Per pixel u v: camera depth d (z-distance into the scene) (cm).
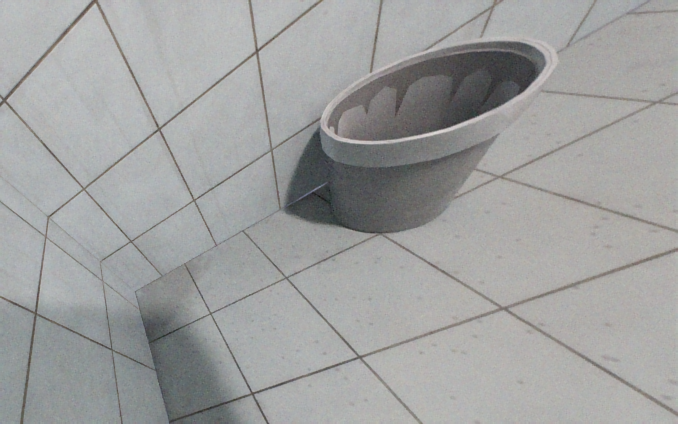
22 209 46.6
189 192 56.3
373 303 43.6
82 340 41.1
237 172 54.8
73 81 37.8
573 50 46.8
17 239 40.3
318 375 42.6
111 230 60.2
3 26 32.3
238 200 60.6
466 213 42.9
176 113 43.7
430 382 35.1
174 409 53.4
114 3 32.6
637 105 38.1
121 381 44.8
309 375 43.3
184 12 34.4
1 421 23.2
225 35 37.1
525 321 33.3
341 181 45.1
